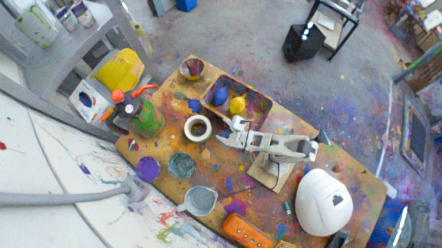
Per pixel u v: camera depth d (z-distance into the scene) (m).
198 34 1.929
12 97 0.206
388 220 0.504
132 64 0.710
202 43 1.876
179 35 1.934
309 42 1.454
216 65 1.767
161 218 0.388
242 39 1.893
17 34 0.642
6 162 0.110
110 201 0.286
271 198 0.575
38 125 0.252
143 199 0.406
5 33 0.512
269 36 1.916
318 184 0.501
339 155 0.617
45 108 0.312
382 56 1.918
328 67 1.778
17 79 0.270
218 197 0.581
